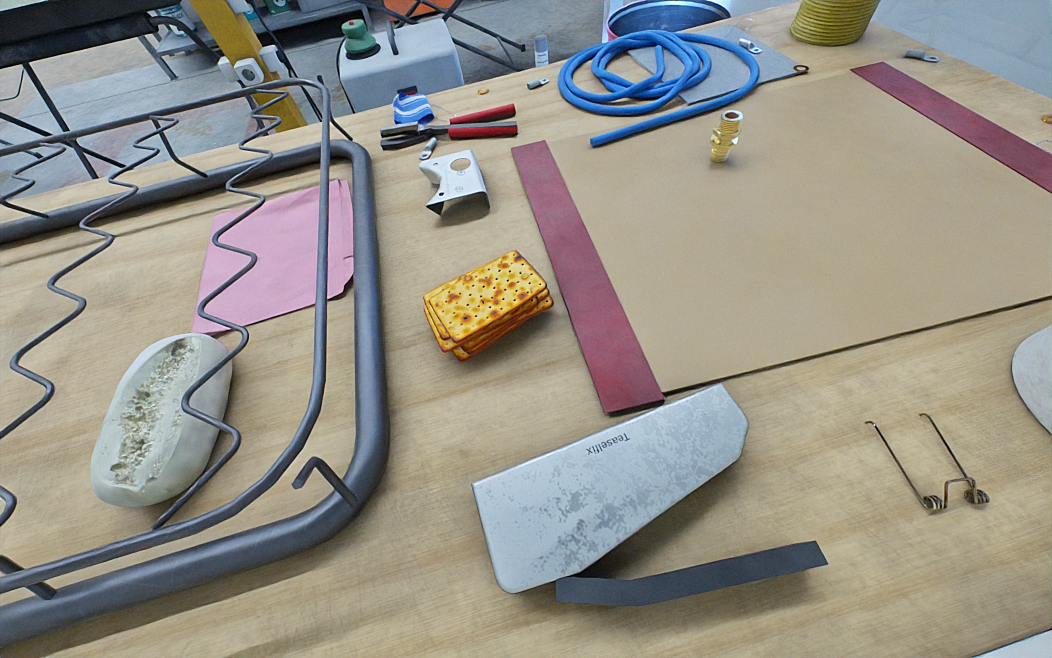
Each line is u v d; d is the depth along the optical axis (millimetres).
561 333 328
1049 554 212
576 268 360
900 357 282
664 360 299
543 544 220
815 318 304
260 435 307
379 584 240
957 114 420
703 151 437
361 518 263
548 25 2804
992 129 400
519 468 245
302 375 335
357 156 479
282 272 405
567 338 324
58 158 2519
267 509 274
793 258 339
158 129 408
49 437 329
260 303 386
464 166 481
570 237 383
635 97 522
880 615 206
